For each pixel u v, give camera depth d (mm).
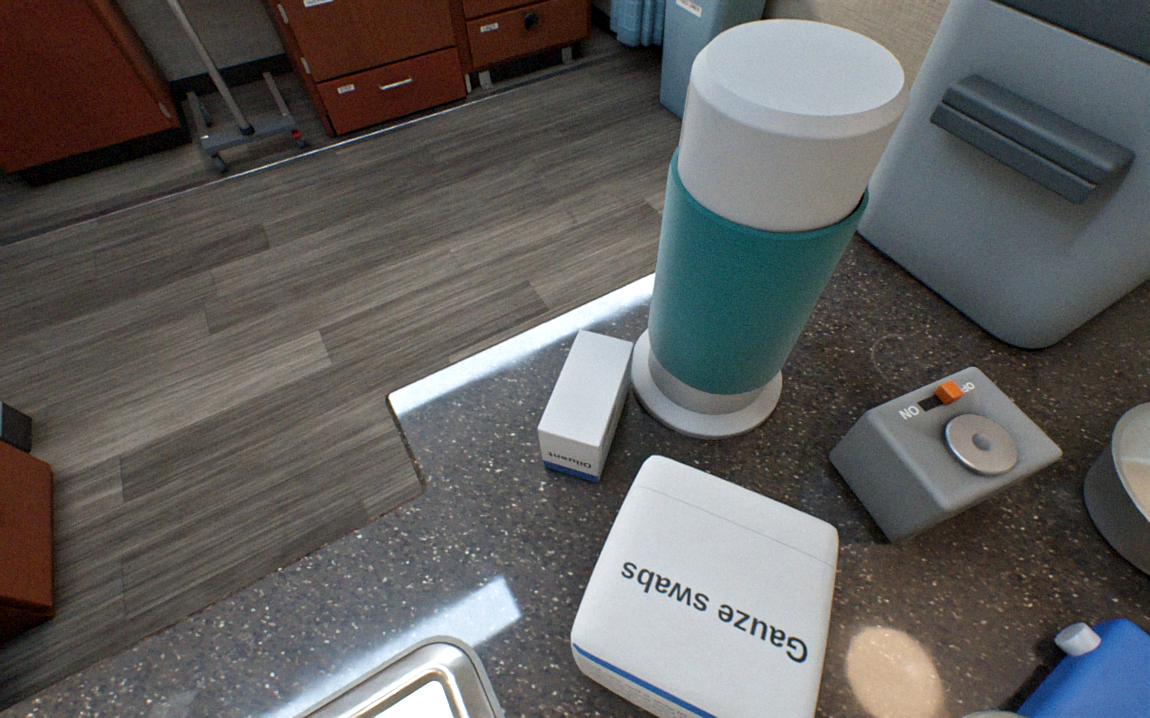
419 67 2136
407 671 292
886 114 201
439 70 2185
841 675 295
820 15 1772
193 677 297
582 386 336
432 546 337
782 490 356
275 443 1386
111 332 1604
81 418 1434
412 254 1787
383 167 2066
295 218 1898
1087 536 337
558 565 330
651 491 246
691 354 320
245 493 1309
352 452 1370
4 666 1098
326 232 1854
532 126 2221
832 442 376
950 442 295
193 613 316
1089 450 371
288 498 1300
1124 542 318
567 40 2381
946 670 295
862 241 494
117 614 1153
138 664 300
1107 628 287
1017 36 324
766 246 237
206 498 1302
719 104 209
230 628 311
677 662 206
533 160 2085
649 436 380
